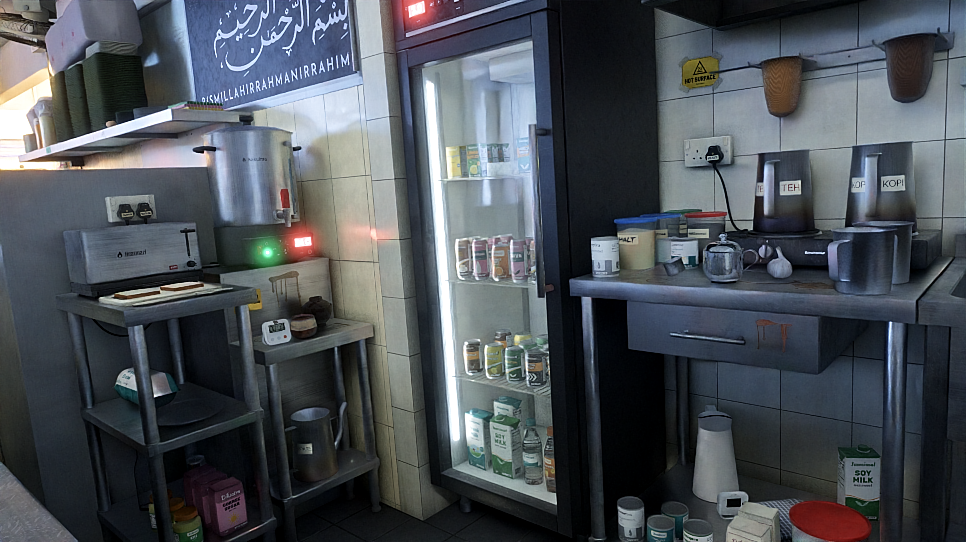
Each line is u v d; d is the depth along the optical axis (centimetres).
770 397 199.8
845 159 176.4
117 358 219.9
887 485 125.1
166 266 198.3
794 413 195.7
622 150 192.8
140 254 192.4
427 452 222.2
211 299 179.2
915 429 174.7
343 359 240.3
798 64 171.6
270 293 218.3
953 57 157.5
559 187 169.1
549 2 162.1
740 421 207.5
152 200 222.7
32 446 205.2
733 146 196.1
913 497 177.4
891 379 121.9
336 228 231.2
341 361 234.9
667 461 227.7
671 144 209.4
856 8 169.5
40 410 203.5
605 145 185.3
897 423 122.5
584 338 168.3
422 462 220.6
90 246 182.3
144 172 223.9
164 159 320.7
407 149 203.9
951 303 113.3
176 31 296.4
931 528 122.4
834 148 177.9
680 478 207.8
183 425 184.1
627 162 195.4
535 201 165.5
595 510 174.2
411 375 214.9
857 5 169.2
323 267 233.9
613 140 188.6
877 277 121.8
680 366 212.0
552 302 174.0
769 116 187.9
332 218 231.7
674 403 222.5
